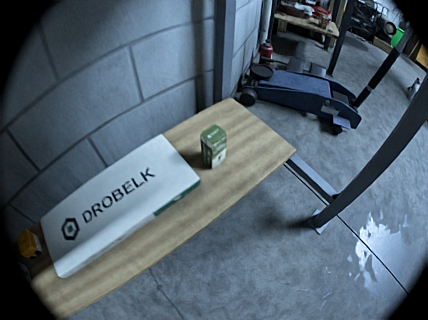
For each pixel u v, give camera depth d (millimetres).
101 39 376
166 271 571
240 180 554
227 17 491
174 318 481
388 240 609
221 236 648
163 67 571
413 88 1176
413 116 242
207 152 523
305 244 631
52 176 494
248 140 632
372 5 1632
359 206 707
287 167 809
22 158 369
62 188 551
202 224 482
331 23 1232
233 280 565
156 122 705
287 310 500
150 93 604
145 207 466
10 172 346
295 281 558
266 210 704
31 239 353
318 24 1123
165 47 526
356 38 2006
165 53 541
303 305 506
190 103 761
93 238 407
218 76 674
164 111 698
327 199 566
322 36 1757
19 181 387
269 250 623
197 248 622
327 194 557
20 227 446
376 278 523
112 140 611
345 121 881
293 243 635
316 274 567
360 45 1847
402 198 719
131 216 450
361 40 2007
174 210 499
